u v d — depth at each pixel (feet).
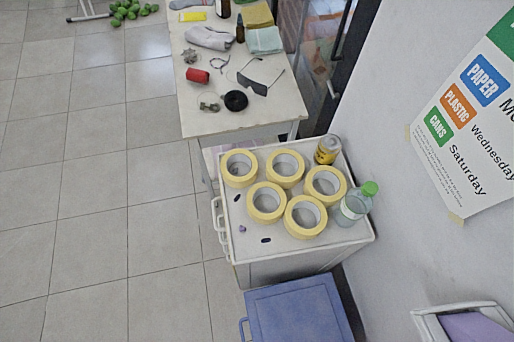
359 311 3.716
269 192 2.862
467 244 1.796
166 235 5.400
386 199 2.590
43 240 5.435
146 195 5.787
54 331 4.748
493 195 1.543
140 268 5.145
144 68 7.414
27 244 5.411
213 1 4.448
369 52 2.436
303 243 2.677
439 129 1.813
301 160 2.895
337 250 2.952
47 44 7.920
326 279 3.484
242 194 2.921
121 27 8.170
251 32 4.003
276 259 2.834
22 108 6.915
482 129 1.534
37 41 7.980
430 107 1.857
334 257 3.340
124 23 8.246
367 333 3.594
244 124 3.388
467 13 1.545
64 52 7.764
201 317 4.758
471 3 1.524
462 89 1.609
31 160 6.246
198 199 5.711
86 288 5.022
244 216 2.813
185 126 3.400
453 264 1.941
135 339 4.646
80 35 8.064
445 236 1.958
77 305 4.904
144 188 5.860
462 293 1.927
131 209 5.661
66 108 6.881
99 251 5.306
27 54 7.753
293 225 2.591
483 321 1.582
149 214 5.601
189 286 4.980
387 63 2.227
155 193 5.801
